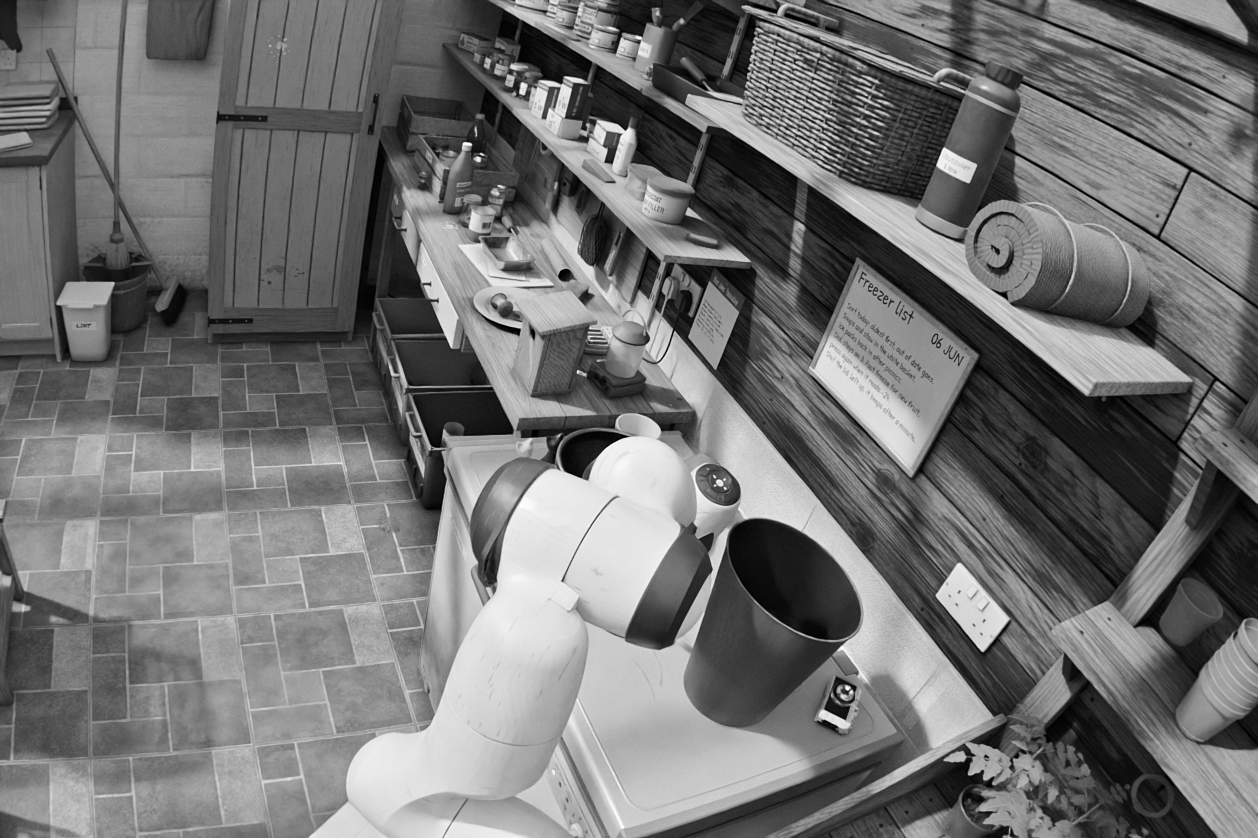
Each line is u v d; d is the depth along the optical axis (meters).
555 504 0.654
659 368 2.158
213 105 2.962
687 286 2.054
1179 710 0.815
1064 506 1.144
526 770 0.632
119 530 2.198
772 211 1.764
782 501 1.774
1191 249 0.929
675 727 1.253
